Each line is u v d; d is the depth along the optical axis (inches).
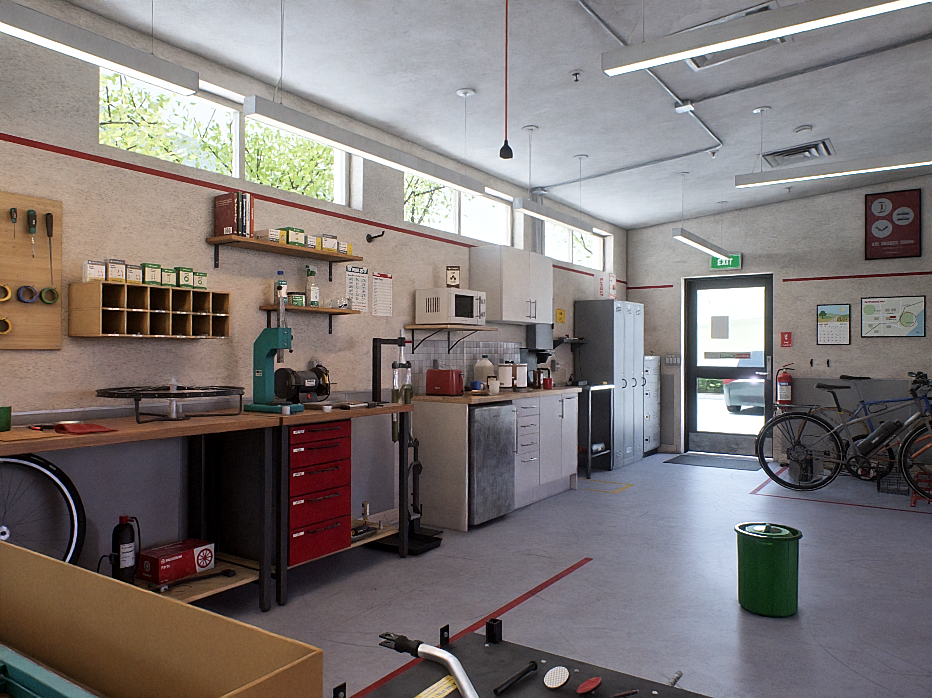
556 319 282.12
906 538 181.57
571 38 147.27
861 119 208.91
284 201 163.39
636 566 157.00
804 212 302.61
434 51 149.03
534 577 149.08
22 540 116.10
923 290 278.14
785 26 101.36
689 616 127.28
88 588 34.28
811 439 300.34
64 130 121.88
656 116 195.45
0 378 113.44
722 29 106.34
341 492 145.18
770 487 250.10
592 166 238.13
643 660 109.00
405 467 162.97
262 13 129.92
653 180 260.49
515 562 159.70
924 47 162.72
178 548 130.15
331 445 140.96
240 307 152.95
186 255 141.86
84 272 120.71
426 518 194.22
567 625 122.89
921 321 278.16
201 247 144.78
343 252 170.08
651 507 217.06
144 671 31.53
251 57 146.40
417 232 205.80
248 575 129.14
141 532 133.63
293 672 24.19
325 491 141.34
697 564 158.63
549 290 249.56
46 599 36.62
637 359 308.49
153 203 135.84
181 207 140.92
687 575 150.76
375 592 139.45
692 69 165.84
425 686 48.72
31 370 117.35
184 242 141.48
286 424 131.33
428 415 194.10
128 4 124.17
